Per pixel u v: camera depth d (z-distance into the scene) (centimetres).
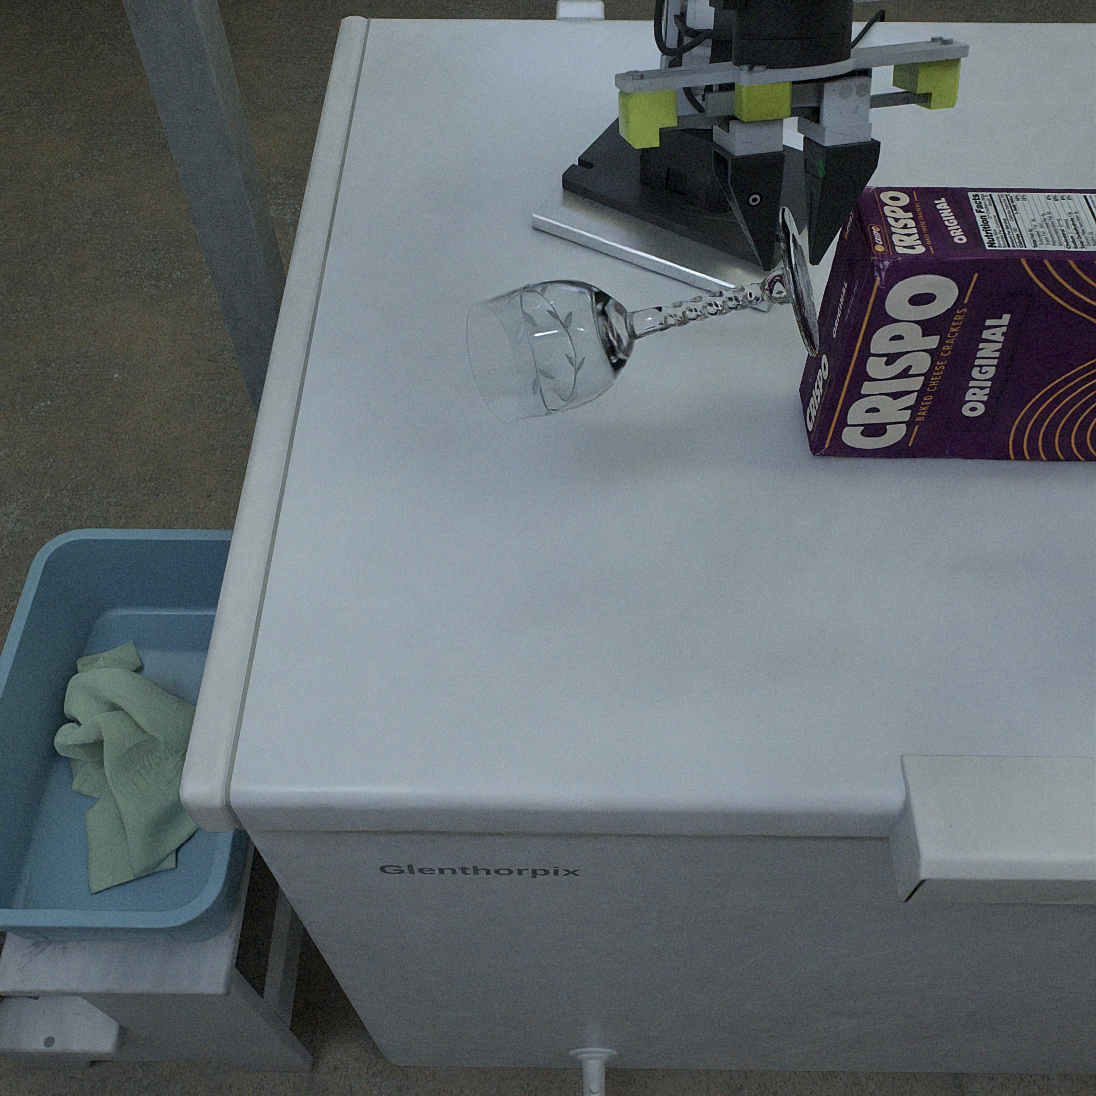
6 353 199.2
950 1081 131.3
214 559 103.5
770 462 71.7
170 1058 125.6
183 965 90.5
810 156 54.0
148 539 101.3
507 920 81.6
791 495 70.1
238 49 254.1
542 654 63.6
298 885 75.6
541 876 73.5
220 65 95.6
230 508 179.5
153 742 97.0
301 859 71.3
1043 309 61.5
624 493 70.2
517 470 71.3
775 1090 130.8
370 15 262.2
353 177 88.2
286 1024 119.1
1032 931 82.4
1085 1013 103.5
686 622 64.8
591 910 79.4
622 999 101.1
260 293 114.2
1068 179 88.1
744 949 87.2
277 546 67.9
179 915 81.9
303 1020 135.2
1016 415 68.0
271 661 63.3
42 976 90.0
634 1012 105.3
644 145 51.0
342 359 76.9
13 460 185.1
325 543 68.0
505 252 83.2
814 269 82.1
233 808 59.5
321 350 77.4
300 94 244.2
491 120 92.5
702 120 52.6
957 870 56.5
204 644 107.4
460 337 78.1
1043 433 69.1
